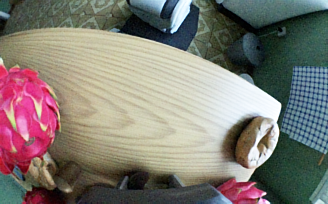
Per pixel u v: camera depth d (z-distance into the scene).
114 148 0.118
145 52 0.105
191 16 0.666
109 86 0.106
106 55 0.099
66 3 0.545
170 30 0.561
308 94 0.343
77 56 0.092
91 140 0.112
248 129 0.130
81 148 0.111
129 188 0.101
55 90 0.093
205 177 0.150
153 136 0.123
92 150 0.114
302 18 0.307
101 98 0.106
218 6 0.825
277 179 0.453
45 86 0.064
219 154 0.145
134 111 0.115
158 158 0.130
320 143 0.224
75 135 0.107
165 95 0.117
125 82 0.108
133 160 0.125
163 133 0.125
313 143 0.268
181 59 0.112
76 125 0.106
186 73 0.116
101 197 0.053
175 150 0.131
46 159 0.091
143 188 0.110
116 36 0.096
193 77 0.118
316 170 0.217
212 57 0.922
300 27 0.360
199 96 0.123
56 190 0.114
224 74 0.124
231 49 0.850
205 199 0.058
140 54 0.105
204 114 0.129
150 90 0.113
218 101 0.129
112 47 0.098
